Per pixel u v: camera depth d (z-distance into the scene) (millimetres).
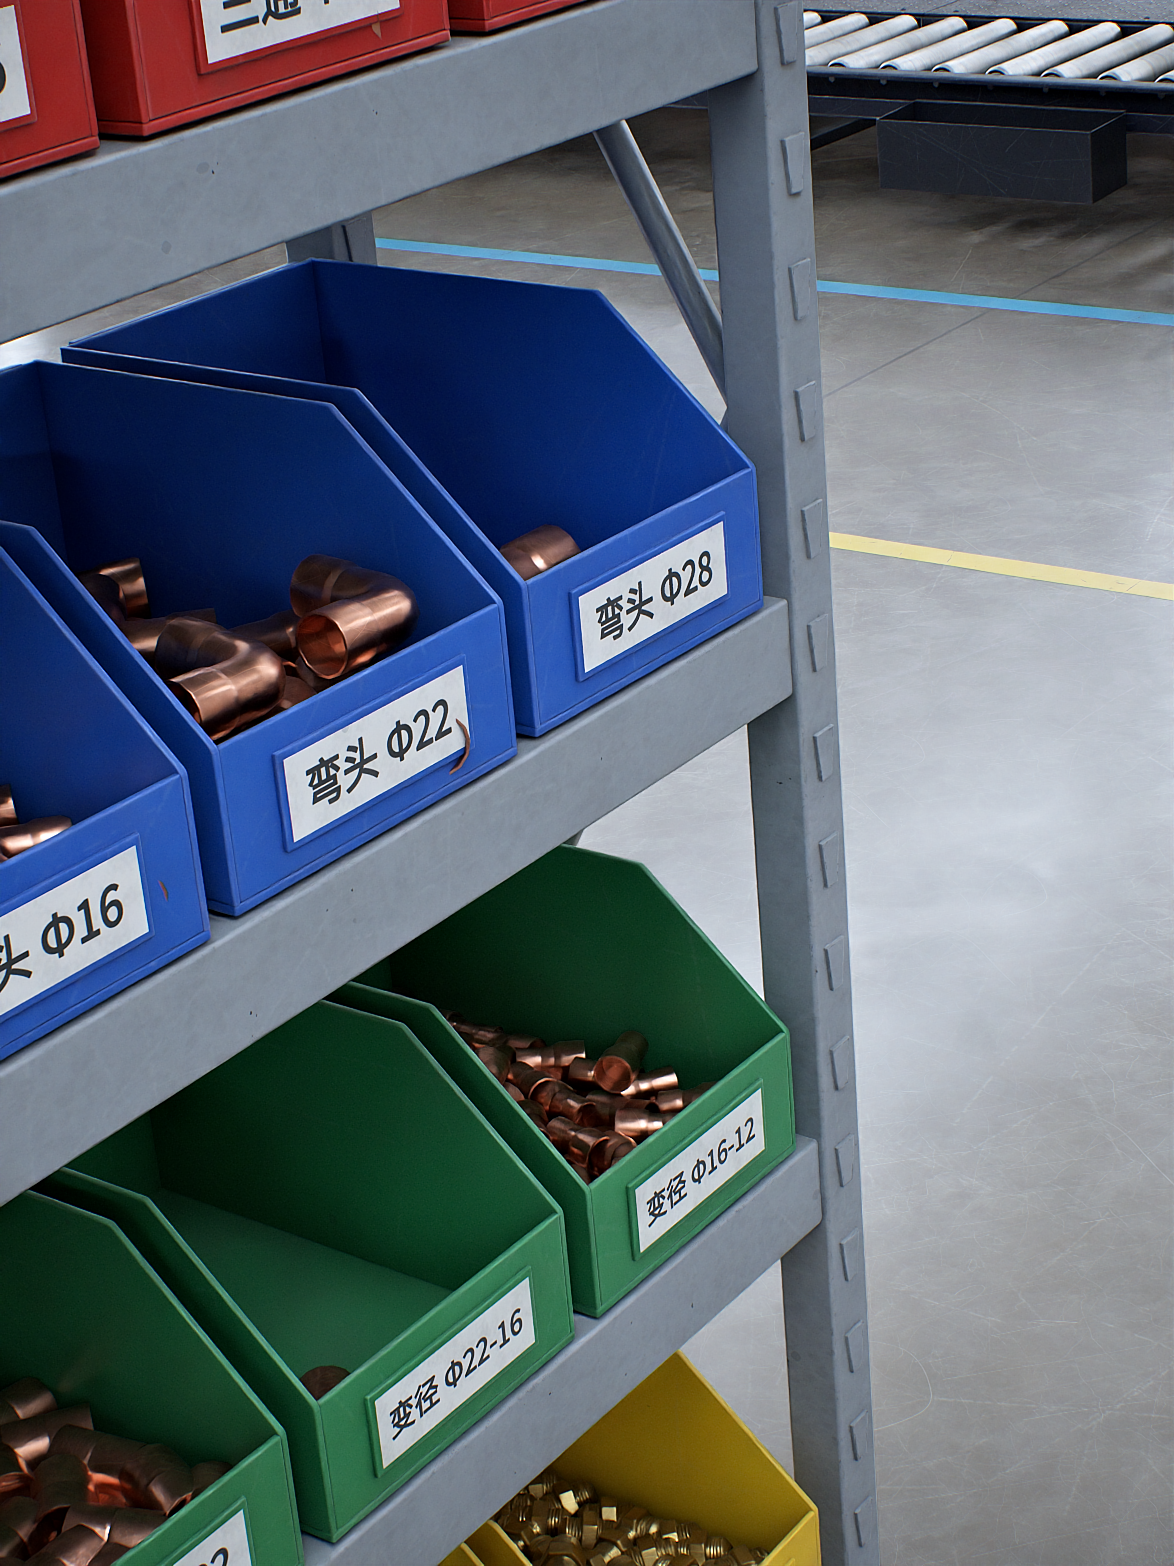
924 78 5418
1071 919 2869
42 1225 1084
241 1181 1276
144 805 927
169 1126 1292
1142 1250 2339
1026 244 5275
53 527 1185
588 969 1338
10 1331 1123
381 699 1012
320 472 1087
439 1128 1186
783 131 1144
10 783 995
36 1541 1044
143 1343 1073
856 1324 1372
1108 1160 2465
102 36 870
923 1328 2267
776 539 1207
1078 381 4490
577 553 1198
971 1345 2241
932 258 5239
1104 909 2883
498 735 1071
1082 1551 2013
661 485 1206
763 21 1120
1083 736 3269
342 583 1059
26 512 1172
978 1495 2077
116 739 952
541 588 1080
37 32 838
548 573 1082
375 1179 1222
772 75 1131
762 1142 1276
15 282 844
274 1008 995
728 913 2942
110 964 929
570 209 5821
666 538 1137
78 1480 1063
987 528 3918
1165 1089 2562
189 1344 1056
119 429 1146
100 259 869
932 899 2933
